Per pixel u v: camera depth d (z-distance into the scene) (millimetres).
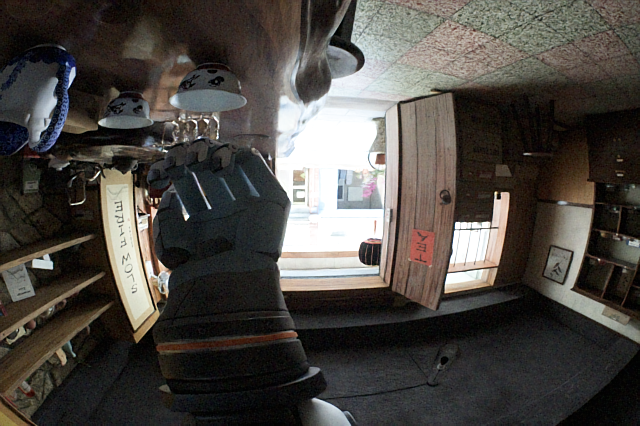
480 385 1294
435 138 1908
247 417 58
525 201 2561
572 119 1641
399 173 2309
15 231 727
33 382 406
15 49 60
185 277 105
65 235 1116
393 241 2421
